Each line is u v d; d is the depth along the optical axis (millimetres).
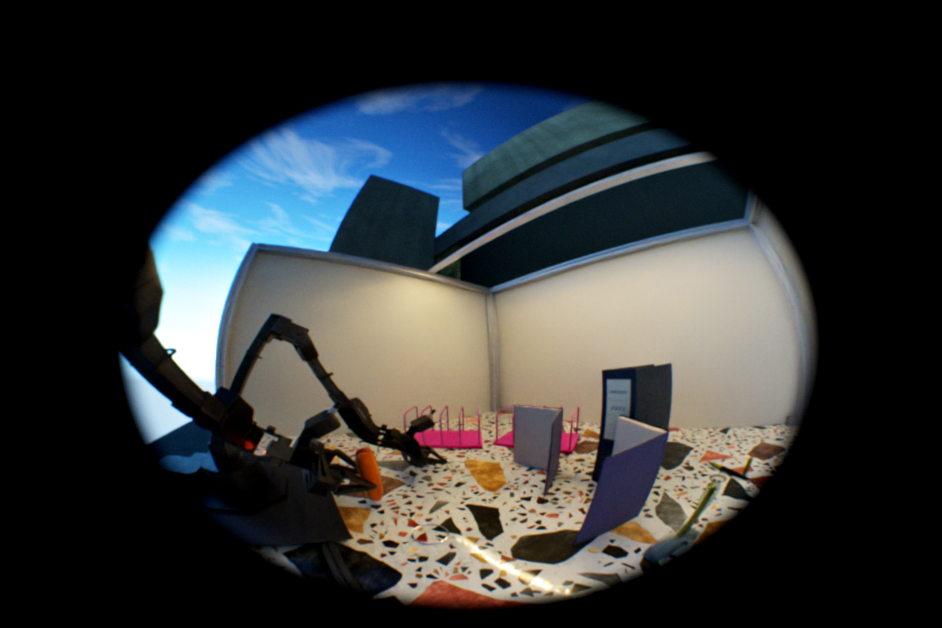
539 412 455
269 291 576
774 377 239
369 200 1636
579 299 871
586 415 794
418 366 943
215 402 110
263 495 166
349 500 258
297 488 233
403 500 288
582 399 822
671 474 249
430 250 2077
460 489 344
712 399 421
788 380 187
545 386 973
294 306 640
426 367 968
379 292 871
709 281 440
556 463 376
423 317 996
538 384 1004
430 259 2063
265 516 119
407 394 887
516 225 616
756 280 285
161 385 54
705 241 412
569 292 909
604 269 773
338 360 730
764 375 274
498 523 218
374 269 864
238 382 228
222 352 426
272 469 266
